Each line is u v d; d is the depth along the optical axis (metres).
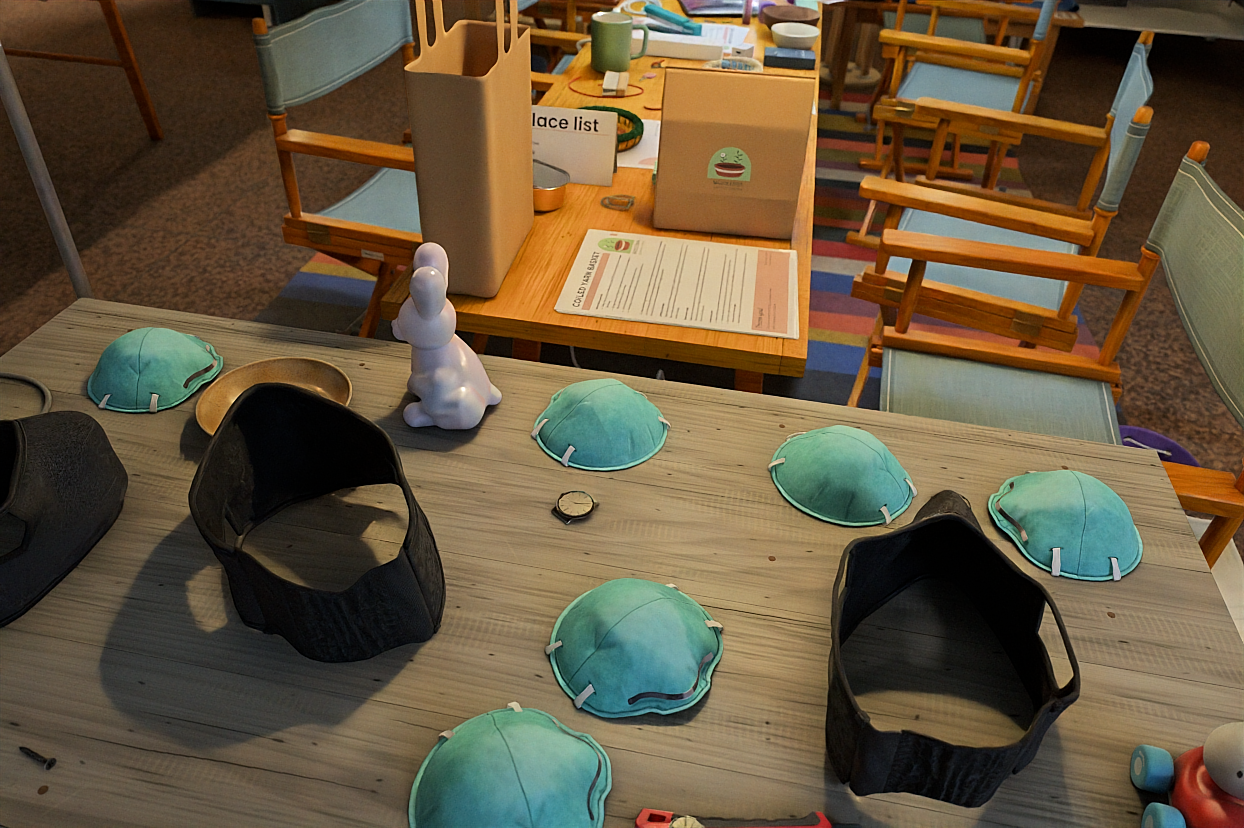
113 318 1.038
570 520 0.798
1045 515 0.786
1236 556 1.488
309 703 0.645
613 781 0.606
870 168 3.404
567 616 0.700
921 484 0.860
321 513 0.798
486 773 0.557
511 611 0.719
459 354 0.872
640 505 0.822
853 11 3.688
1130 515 0.794
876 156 3.407
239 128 3.496
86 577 0.730
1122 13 4.564
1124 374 2.355
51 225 1.258
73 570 0.735
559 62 2.876
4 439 0.754
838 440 0.831
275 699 0.647
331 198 3.025
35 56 3.264
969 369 1.550
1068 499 0.782
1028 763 0.618
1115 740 0.646
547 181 1.303
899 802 0.602
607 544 0.781
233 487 0.740
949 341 1.566
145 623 0.696
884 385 1.521
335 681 0.661
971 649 0.706
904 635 0.714
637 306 1.060
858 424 0.931
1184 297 1.253
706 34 2.019
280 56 1.702
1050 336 1.665
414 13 4.940
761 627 0.715
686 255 1.167
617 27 1.713
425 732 0.630
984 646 0.709
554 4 3.362
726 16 2.158
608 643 0.652
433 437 0.888
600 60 1.755
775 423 0.927
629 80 1.741
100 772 0.598
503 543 0.778
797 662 0.690
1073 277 1.427
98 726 0.624
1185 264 1.260
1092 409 1.483
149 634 0.688
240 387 0.924
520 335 1.044
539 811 0.551
